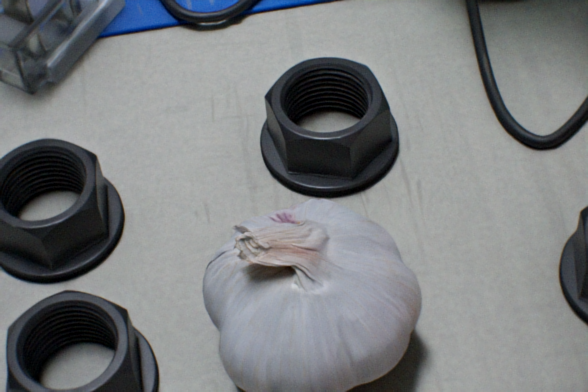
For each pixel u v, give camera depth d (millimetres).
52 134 366
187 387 311
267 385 286
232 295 289
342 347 279
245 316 283
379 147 347
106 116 369
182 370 314
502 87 365
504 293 322
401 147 354
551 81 365
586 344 311
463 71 370
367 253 288
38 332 308
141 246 339
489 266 327
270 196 346
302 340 276
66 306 308
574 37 376
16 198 345
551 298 320
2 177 334
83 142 363
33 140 341
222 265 291
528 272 325
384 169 346
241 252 277
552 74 367
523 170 346
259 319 281
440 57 374
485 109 360
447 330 316
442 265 329
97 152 360
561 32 377
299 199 345
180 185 351
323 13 389
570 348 310
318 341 277
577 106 359
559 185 342
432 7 387
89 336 319
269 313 280
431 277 326
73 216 323
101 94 374
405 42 379
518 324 316
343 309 278
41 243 323
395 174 348
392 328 282
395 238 335
